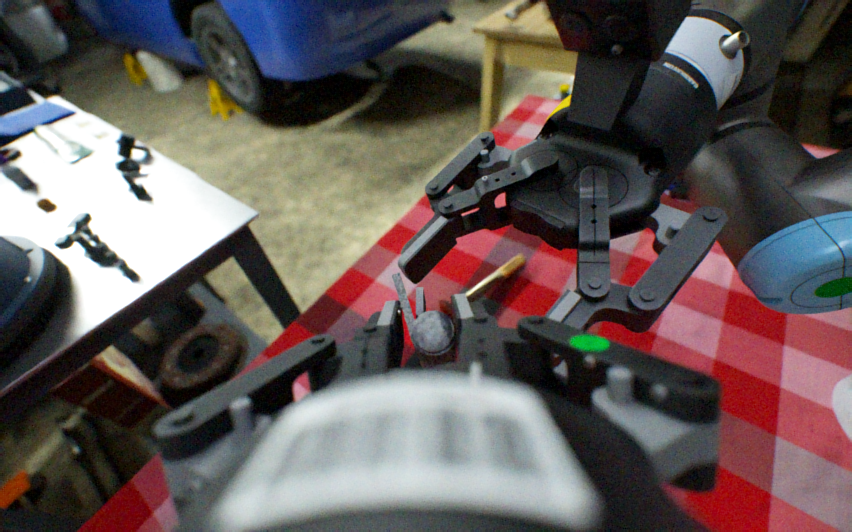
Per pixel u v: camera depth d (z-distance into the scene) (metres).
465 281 0.542
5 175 0.594
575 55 1.040
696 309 0.472
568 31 0.145
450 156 2.093
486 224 0.212
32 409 1.277
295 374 0.109
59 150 0.668
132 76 3.458
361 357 0.097
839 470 0.343
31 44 3.628
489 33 1.121
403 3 2.019
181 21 2.252
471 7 4.117
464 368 0.080
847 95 2.056
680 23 0.134
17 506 1.032
